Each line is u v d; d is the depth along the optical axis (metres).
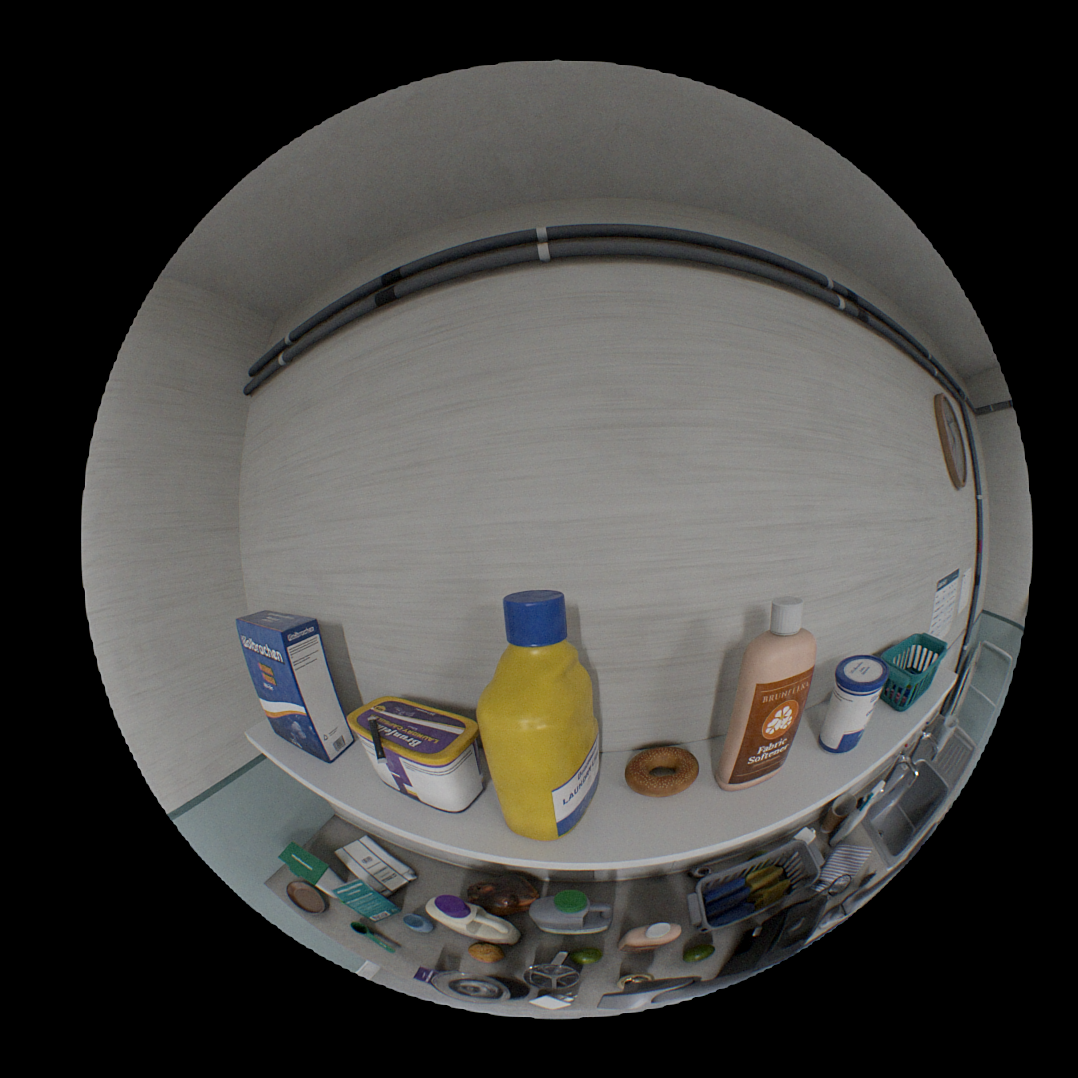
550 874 0.478
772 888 0.181
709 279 0.380
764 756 0.267
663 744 0.436
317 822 0.460
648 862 0.203
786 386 0.381
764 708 0.268
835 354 0.354
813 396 0.374
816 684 0.397
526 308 0.422
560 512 0.434
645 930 0.166
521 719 0.245
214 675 0.346
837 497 0.380
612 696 0.440
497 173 0.282
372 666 0.487
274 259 0.243
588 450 0.426
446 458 0.449
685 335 0.397
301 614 0.507
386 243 0.431
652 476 0.418
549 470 0.433
